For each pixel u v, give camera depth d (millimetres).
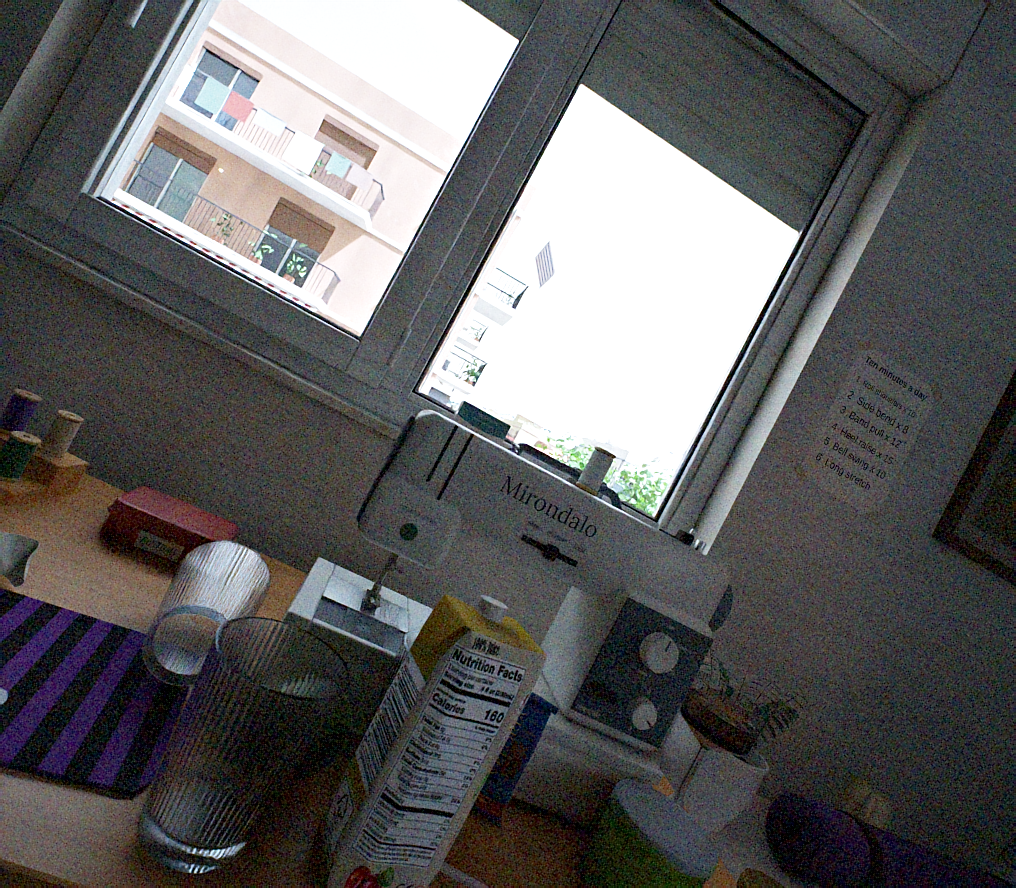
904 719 1238
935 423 1204
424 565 552
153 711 424
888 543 1202
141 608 547
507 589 1063
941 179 1168
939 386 1199
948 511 1212
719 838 889
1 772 327
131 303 896
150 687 446
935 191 1168
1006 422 1210
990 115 1179
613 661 572
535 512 564
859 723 1219
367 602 572
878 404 1175
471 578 1050
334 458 994
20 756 337
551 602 1080
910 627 1226
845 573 1189
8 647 412
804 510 1162
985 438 1216
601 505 582
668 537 602
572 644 618
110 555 610
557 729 547
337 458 995
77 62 960
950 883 937
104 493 749
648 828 474
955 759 1269
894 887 893
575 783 551
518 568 1065
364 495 1007
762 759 927
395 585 1027
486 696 354
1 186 942
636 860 463
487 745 360
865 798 1072
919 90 1213
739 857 862
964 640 1253
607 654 571
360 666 509
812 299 1228
